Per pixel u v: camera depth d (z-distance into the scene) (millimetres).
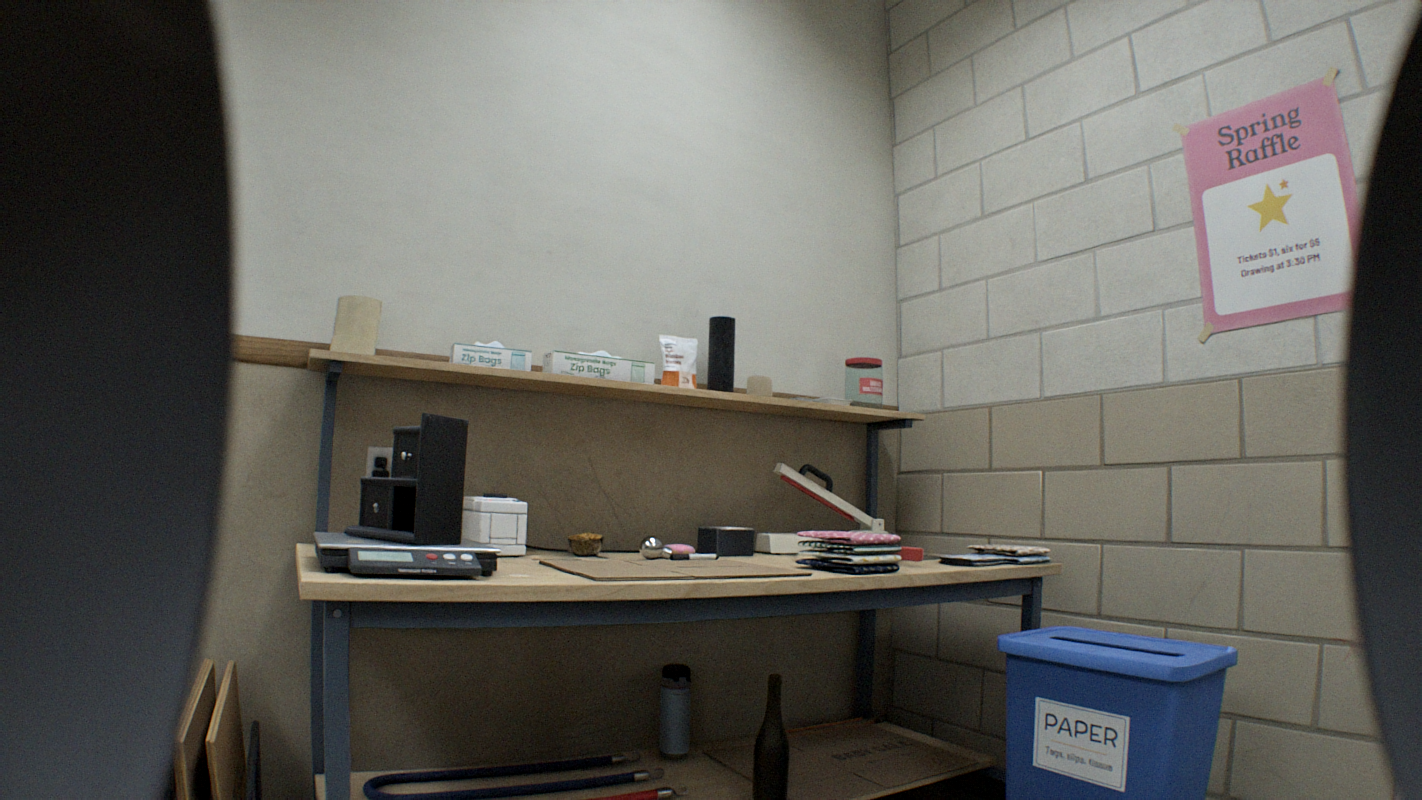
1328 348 1452
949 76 2576
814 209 2622
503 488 2047
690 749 2121
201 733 1256
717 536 2110
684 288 2355
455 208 2035
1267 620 1526
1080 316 2078
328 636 1150
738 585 1474
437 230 2008
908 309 2715
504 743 1984
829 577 1580
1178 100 1801
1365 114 1360
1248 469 1611
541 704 2044
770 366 2482
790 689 2429
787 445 2490
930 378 2597
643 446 2251
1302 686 1428
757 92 2550
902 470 2682
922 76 2698
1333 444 1431
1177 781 1317
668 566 1653
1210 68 1713
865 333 2685
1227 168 1679
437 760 1894
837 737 2229
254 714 1690
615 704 2145
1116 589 1903
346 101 1905
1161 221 1852
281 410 1789
